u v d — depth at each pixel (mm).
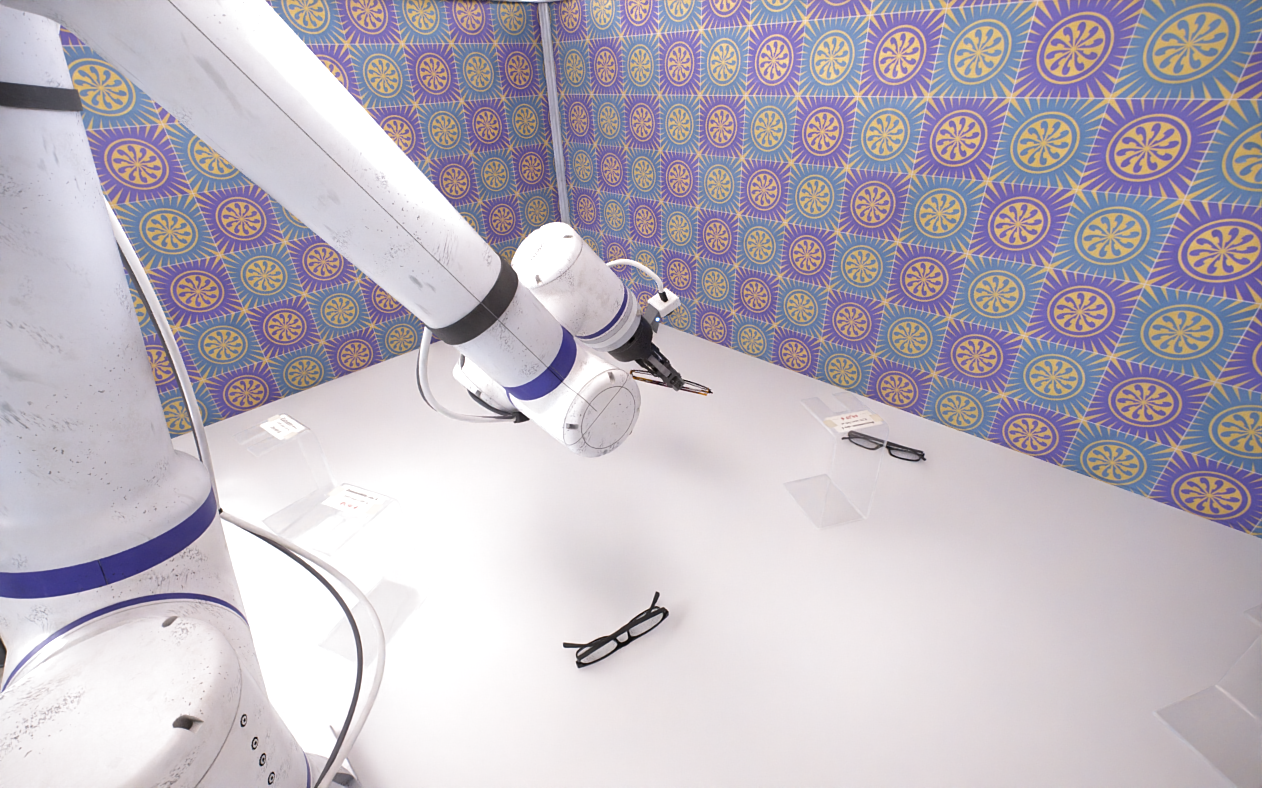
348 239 375
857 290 1118
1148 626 703
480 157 1433
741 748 595
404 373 1368
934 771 570
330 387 1320
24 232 350
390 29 1189
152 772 325
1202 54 679
